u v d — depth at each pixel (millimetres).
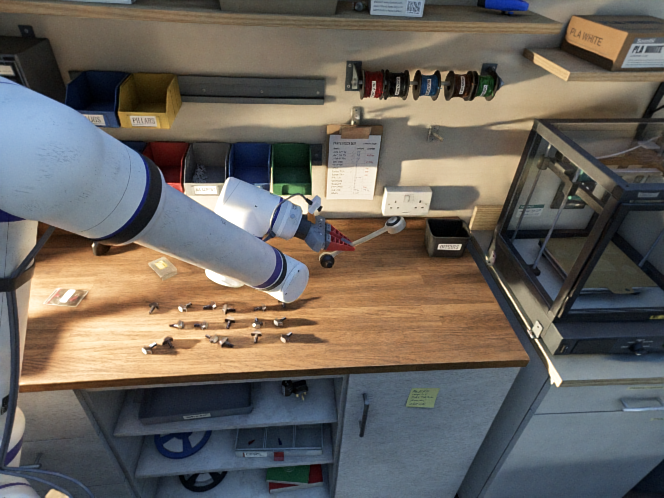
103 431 1101
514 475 1336
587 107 1236
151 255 1266
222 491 1501
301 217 1036
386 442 1236
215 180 1166
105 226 512
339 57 1088
